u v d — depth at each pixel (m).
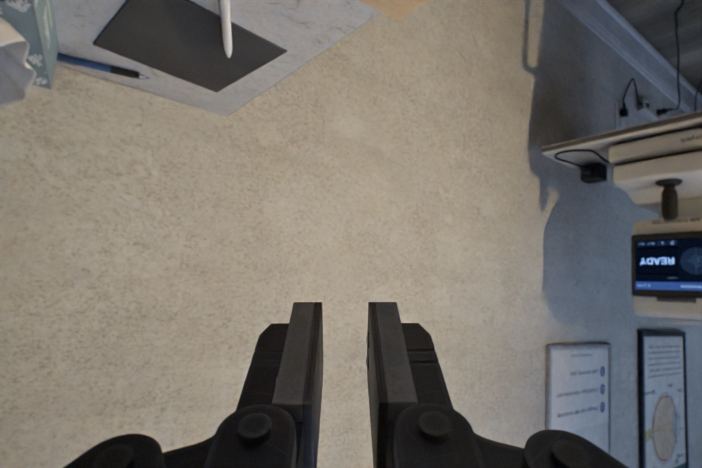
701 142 1.058
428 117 1.133
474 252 1.213
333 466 0.897
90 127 0.671
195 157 0.765
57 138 0.645
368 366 0.109
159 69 0.633
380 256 1.007
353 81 0.990
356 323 0.954
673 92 2.224
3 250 0.600
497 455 0.072
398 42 1.084
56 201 0.640
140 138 0.714
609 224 1.728
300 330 0.096
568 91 1.592
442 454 0.065
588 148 1.280
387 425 0.078
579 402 1.491
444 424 0.069
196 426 0.739
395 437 0.068
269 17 0.501
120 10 0.502
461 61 1.229
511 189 1.338
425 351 0.097
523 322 1.335
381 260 1.008
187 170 0.756
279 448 0.066
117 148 0.692
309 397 0.077
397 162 1.057
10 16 0.422
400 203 1.055
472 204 1.220
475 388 1.181
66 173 0.649
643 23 1.887
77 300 0.648
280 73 0.627
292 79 0.894
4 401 0.590
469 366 1.172
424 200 1.106
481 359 1.204
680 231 1.131
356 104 0.991
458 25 1.230
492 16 1.332
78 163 0.659
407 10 0.413
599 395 1.579
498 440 1.227
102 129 0.681
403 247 1.052
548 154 1.351
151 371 0.702
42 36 0.464
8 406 0.593
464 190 1.203
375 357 0.088
